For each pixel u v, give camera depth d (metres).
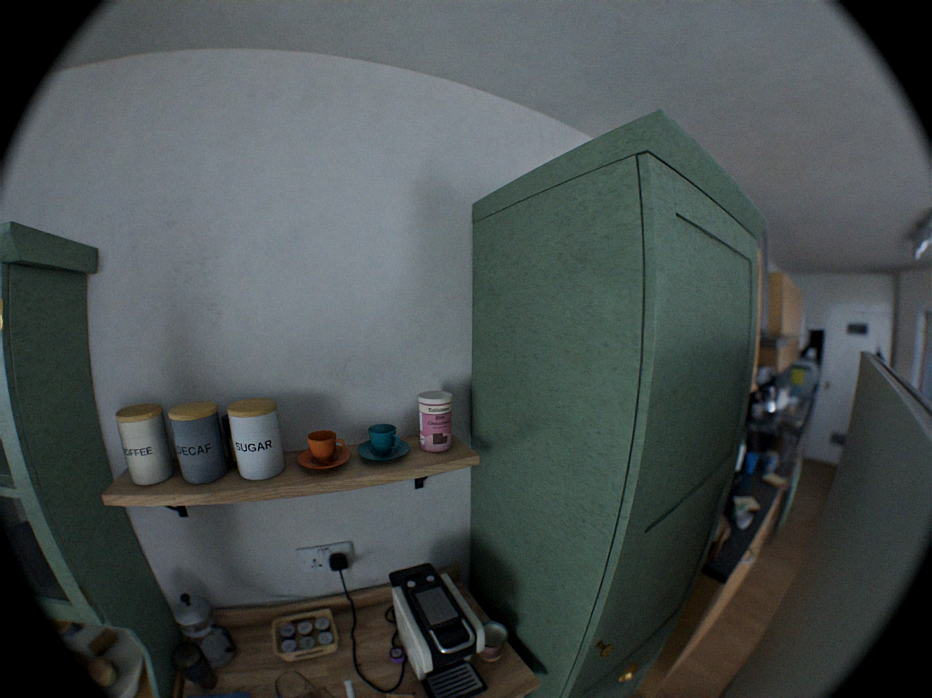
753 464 1.250
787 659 0.153
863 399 0.353
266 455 0.503
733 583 0.974
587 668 0.463
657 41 0.471
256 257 0.571
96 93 0.289
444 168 0.748
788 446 1.451
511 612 0.677
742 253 0.559
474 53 0.606
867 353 0.437
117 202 0.391
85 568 0.235
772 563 1.383
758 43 0.353
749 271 0.615
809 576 0.318
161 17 0.262
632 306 0.398
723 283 0.512
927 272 1.031
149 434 0.396
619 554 0.408
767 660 0.243
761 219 0.571
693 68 0.521
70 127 0.273
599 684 0.539
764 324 1.598
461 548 0.888
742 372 0.631
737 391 0.622
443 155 0.742
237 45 0.440
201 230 0.504
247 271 0.565
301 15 0.413
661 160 0.363
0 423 0.147
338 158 0.624
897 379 0.193
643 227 0.376
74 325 0.335
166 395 0.495
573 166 0.465
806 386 2.470
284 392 0.626
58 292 0.283
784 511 1.288
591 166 0.432
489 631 0.609
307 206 0.609
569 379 0.514
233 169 0.517
